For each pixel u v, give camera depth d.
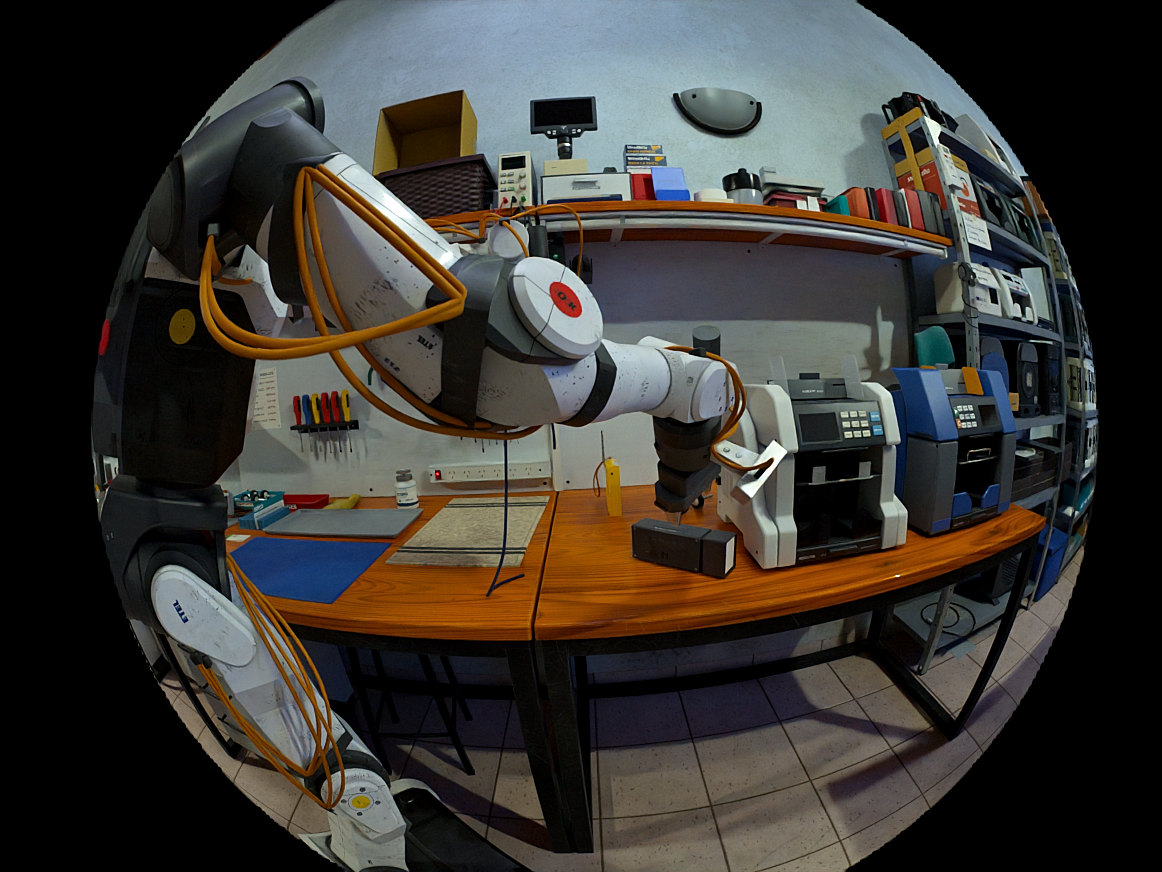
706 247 1.262
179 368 0.257
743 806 0.855
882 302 1.295
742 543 0.868
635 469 1.354
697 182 1.249
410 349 0.247
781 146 1.229
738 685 1.412
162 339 0.235
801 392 0.825
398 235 0.211
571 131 1.025
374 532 1.015
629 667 1.481
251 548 0.861
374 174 0.963
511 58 1.158
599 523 1.051
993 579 1.241
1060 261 1.025
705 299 1.285
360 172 0.223
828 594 0.629
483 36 1.133
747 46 1.157
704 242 1.260
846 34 1.117
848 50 1.139
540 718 0.662
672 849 0.740
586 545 0.921
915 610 1.417
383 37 1.100
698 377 0.431
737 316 1.295
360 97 1.152
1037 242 0.971
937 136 0.899
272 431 1.305
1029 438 1.369
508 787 0.996
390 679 1.427
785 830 0.720
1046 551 1.150
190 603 0.272
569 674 0.649
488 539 0.963
